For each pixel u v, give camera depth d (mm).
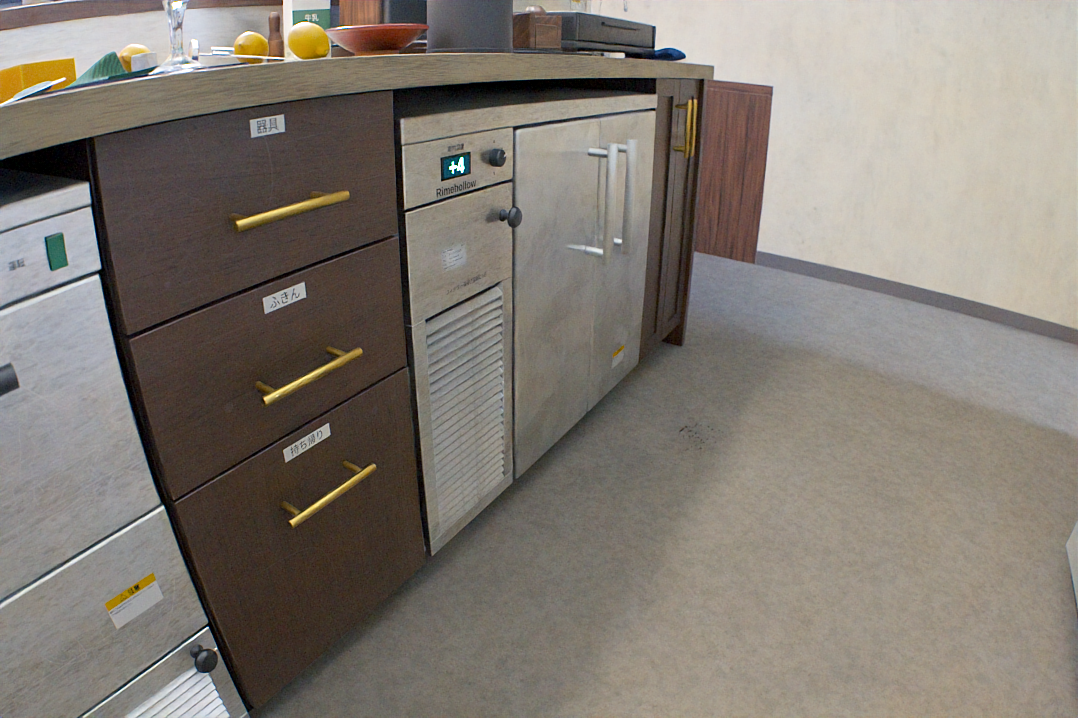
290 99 597
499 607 1085
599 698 907
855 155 2494
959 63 2105
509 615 1068
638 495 1383
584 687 927
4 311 422
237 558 700
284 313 699
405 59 722
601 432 1616
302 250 702
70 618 511
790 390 1818
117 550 559
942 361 1999
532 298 1171
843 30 2333
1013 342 2159
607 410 1715
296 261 698
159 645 618
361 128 735
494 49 915
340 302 774
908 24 2169
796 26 2438
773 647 982
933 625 979
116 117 442
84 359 501
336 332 779
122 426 549
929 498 1324
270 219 604
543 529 1281
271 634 769
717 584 1130
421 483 1014
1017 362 1991
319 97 669
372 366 851
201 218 576
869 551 1182
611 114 1330
